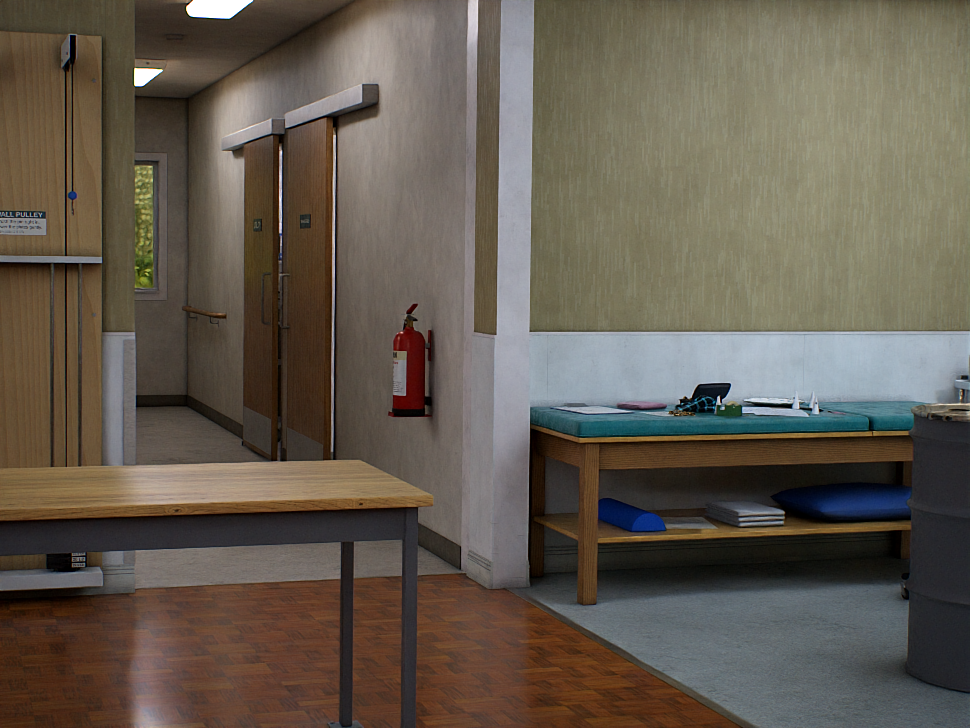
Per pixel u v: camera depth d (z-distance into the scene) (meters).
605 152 7.262
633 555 7.400
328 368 9.521
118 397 6.678
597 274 7.284
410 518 4.168
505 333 6.853
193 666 5.538
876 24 7.630
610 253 7.297
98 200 6.571
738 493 7.548
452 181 7.403
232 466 4.662
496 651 5.805
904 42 7.680
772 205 7.523
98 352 6.605
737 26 7.418
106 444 6.675
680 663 5.666
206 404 14.016
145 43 11.036
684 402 7.218
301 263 10.080
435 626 6.186
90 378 6.602
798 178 7.555
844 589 6.988
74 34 6.111
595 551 6.594
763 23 7.456
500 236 6.822
